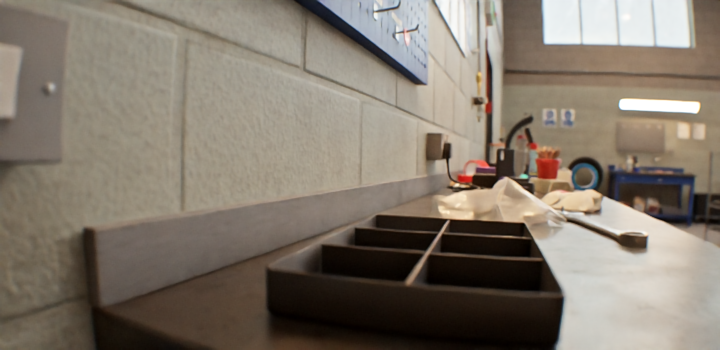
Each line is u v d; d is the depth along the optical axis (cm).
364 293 25.9
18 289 21.4
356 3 64.5
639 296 30.9
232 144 42.7
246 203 44.0
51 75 19.7
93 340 26.8
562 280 36.8
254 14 44.5
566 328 25.6
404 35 83.3
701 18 617.6
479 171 148.5
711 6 607.6
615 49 685.5
